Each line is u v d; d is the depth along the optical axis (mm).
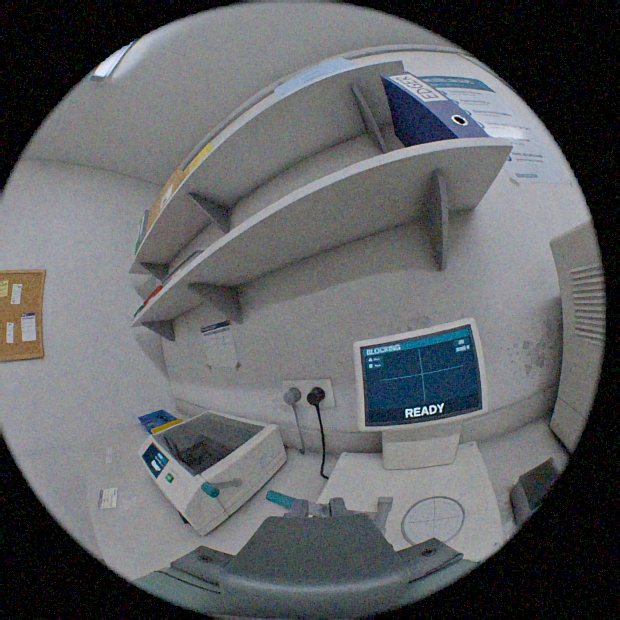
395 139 297
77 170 381
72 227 477
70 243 482
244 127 287
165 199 535
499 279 218
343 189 204
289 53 280
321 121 298
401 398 213
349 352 405
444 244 235
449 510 81
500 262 212
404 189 202
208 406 727
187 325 774
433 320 308
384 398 227
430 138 162
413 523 94
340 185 195
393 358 239
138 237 720
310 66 368
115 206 742
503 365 211
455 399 167
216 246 303
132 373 774
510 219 176
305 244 365
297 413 482
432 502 112
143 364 850
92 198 568
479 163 107
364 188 203
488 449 170
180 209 517
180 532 137
